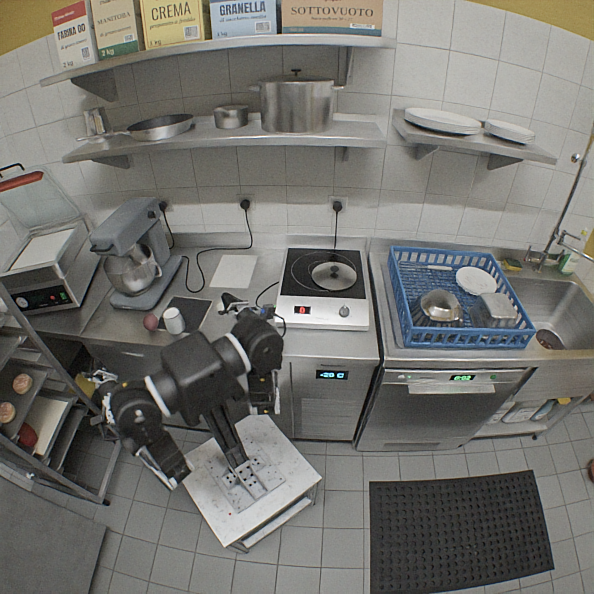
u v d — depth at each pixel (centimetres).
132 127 104.0
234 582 114.4
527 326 104.4
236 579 115.5
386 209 137.3
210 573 116.9
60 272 111.0
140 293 125.0
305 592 111.5
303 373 118.4
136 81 103.8
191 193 138.4
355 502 144.1
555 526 118.9
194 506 141.7
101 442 164.3
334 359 107.1
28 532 74.0
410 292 131.2
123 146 97.4
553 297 143.9
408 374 110.0
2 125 111.4
